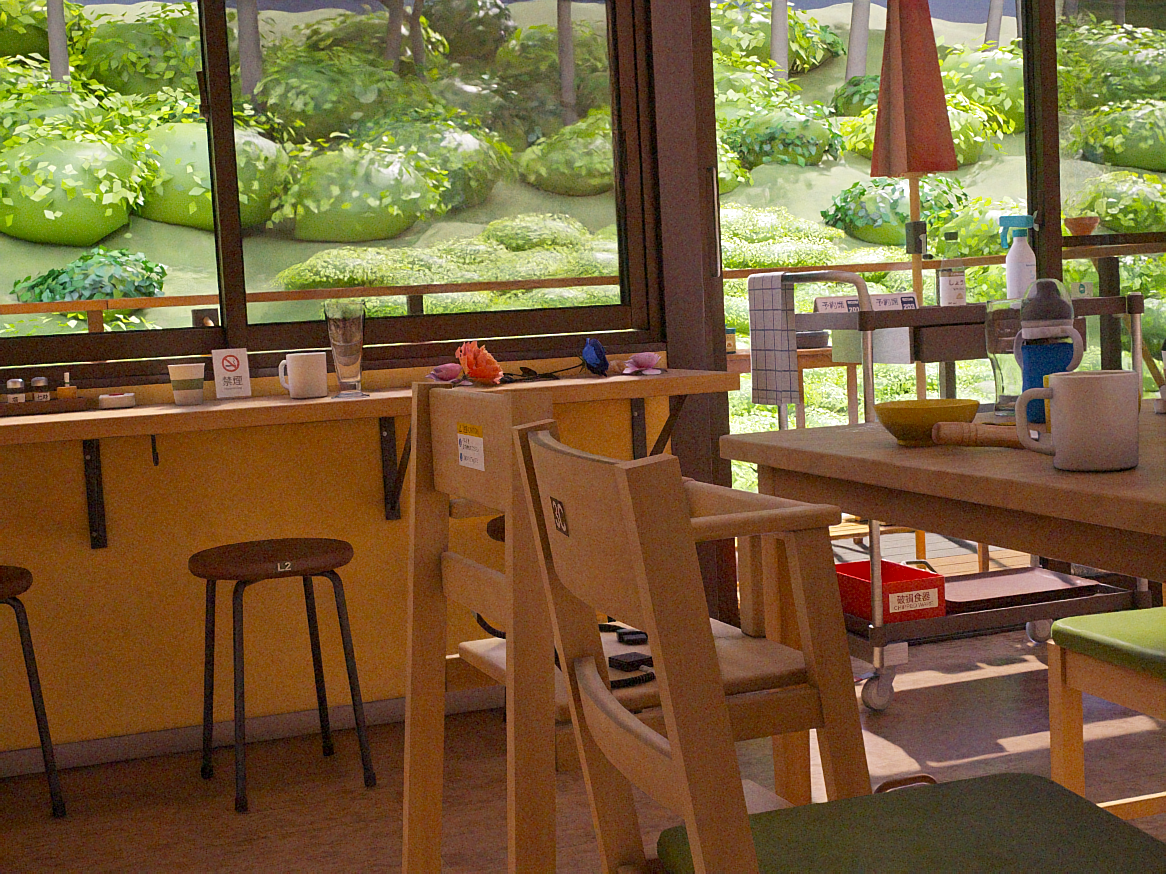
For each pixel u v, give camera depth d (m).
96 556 3.243
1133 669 1.915
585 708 1.242
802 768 2.012
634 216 3.627
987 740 3.091
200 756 3.278
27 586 2.884
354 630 3.436
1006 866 1.213
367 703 3.447
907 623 3.348
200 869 2.598
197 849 2.698
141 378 3.252
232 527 3.333
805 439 1.910
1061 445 1.452
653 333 3.653
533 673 1.447
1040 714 3.256
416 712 1.776
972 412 1.749
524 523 1.443
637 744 1.075
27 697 3.214
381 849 2.648
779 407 3.641
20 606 2.888
